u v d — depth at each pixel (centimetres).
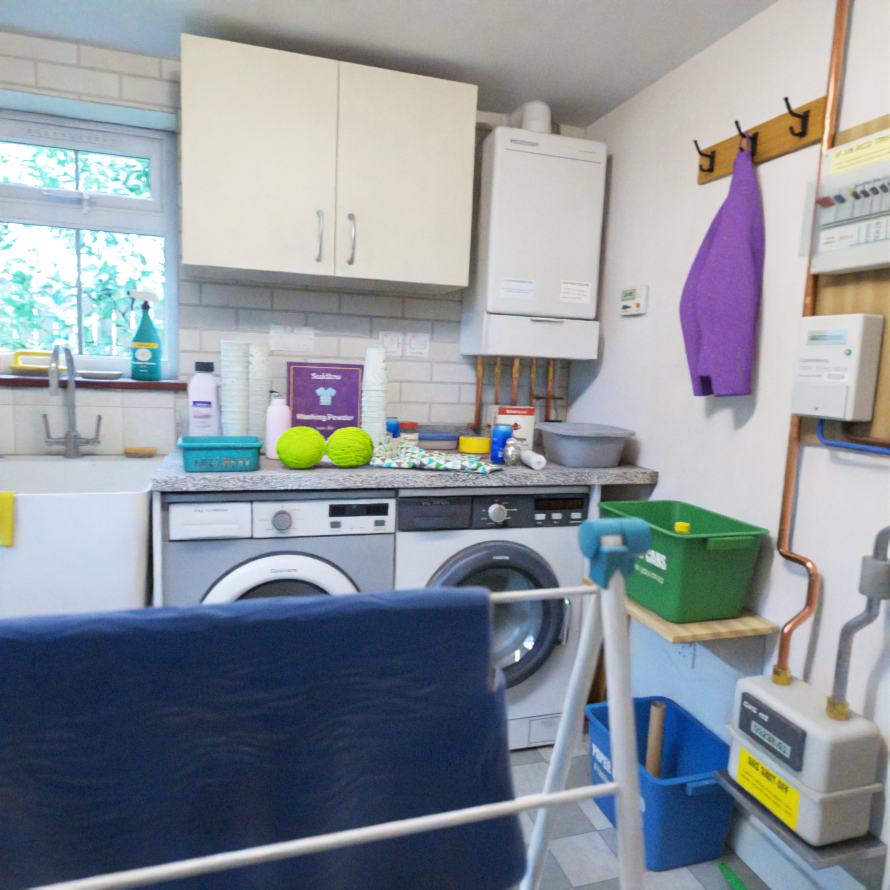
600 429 217.7
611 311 222.6
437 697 44.6
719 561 149.2
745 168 155.4
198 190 176.8
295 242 185.9
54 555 151.6
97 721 37.7
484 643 45.5
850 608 134.5
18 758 37.0
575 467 196.9
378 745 44.1
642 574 158.8
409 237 195.2
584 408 240.0
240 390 181.7
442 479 176.2
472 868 45.0
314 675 41.4
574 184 211.3
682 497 186.2
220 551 165.5
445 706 44.9
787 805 128.8
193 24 176.5
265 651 40.6
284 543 170.0
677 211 188.9
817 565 142.3
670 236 192.0
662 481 195.1
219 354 213.1
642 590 159.4
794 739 125.4
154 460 200.5
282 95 179.8
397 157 191.1
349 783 43.3
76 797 37.5
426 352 232.5
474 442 215.7
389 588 180.2
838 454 137.4
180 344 209.1
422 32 175.5
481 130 228.7
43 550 150.7
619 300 217.9
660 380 196.3
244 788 41.4
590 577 45.7
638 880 41.6
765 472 156.6
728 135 169.2
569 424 218.8
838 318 128.7
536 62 189.9
